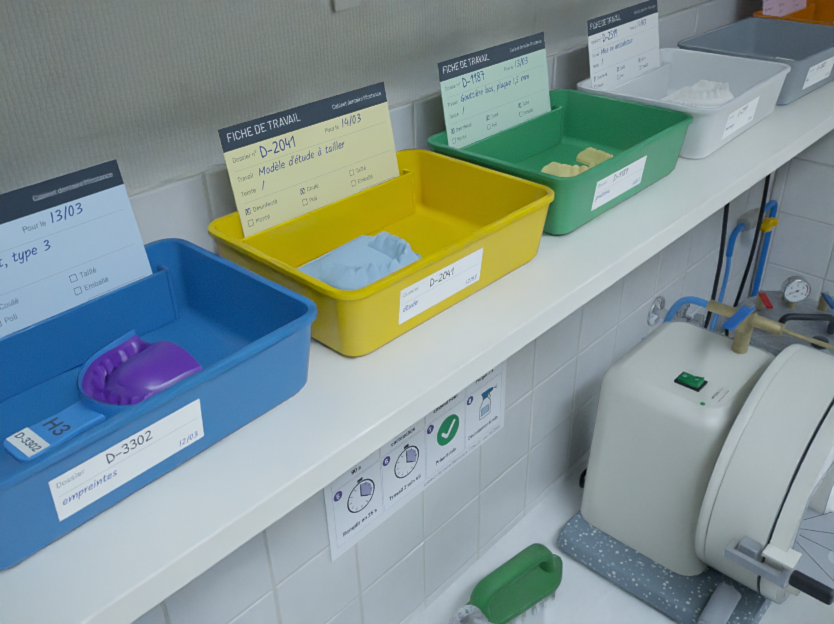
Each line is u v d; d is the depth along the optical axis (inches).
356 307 17.43
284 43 22.93
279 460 15.61
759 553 33.92
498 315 20.09
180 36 20.48
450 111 26.03
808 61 33.29
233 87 22.17
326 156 22.52
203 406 15.11
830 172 56.00
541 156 29.34
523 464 43.63
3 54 17.53
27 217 17.09
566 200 22.91
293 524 30.36
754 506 33.76
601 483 41.76
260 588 30.20
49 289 17.69
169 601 26.79
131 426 13.93
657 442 38.18
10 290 17.09
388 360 18.48
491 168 24.07
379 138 23.79
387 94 26.71
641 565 41.09
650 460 38.89
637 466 39.61
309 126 21.92
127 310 18.79
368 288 17.25
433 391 17.68
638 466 39.57
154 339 19.21
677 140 26.75
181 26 20.41
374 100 23.39
